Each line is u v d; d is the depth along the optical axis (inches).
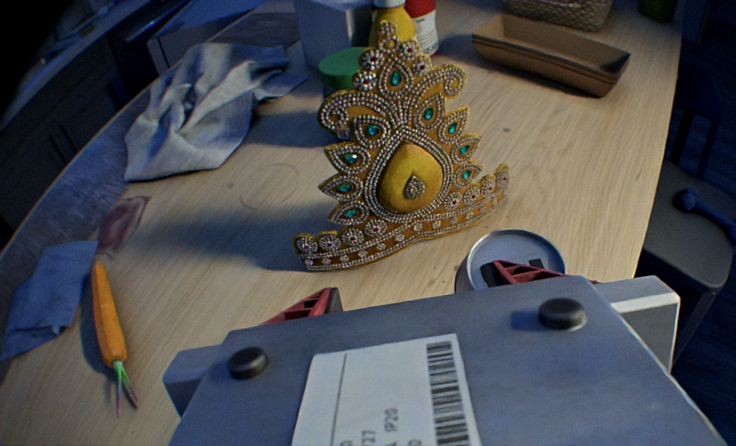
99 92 46.25
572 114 20.17
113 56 44.90
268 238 16.23
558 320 2.24
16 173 36.61
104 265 15.77
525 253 10.08
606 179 17.90
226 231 16.46
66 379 12.96
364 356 2.24
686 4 91.10
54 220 17.38
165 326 14.30
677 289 58.02
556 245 16.08
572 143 19.00
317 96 21.01
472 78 21.62
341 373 2.12
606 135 19.44
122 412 12.54
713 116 39.21
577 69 19.78
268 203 17.15
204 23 34.66
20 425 11.65
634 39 25.54
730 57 99.57
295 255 15.81
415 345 2.28
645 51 24.65
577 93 21.19
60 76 37.01
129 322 14.35
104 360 12.60
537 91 21.11
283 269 15.51
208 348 3.41
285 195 17.34
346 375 2.10
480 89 21.06
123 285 15.21
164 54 36.85
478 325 2.41
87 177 18.96
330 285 15.17
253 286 15.15
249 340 2.55
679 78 41.62
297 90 21.44
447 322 2.47
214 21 34.82
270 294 14.99
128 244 16.31
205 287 15.14
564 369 1.97
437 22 25.51
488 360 2.11
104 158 19.69
